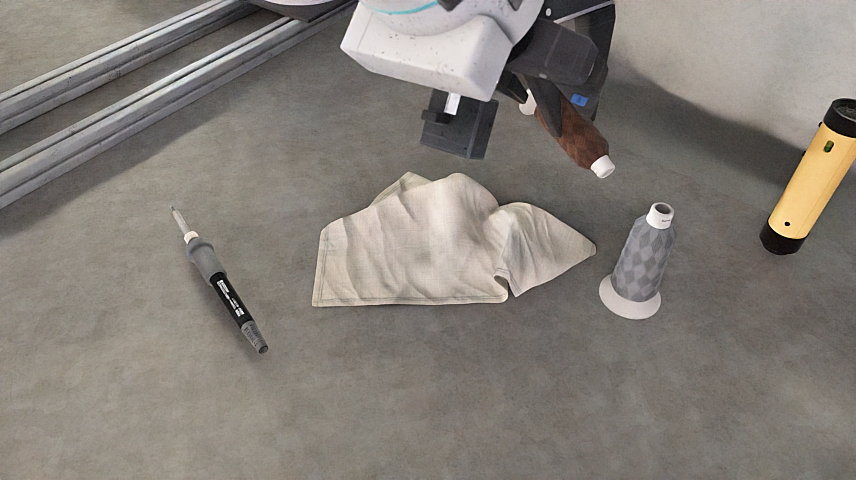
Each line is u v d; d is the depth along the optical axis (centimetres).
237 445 46.1
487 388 50.1
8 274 57.6
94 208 64.3
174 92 75.8
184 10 97.6
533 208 60.1
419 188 63.4
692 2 85.2
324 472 44.8
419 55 34.8
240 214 64.2
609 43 58.4
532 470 45.3
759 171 91.4
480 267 58.9
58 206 64.4
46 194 65.7
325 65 86.4
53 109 77.1
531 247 57.4
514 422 48.0
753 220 65.5
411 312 55.5
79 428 46.8
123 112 71.6
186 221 63.2
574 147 58.5
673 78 92.6
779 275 59.9
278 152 71.9
